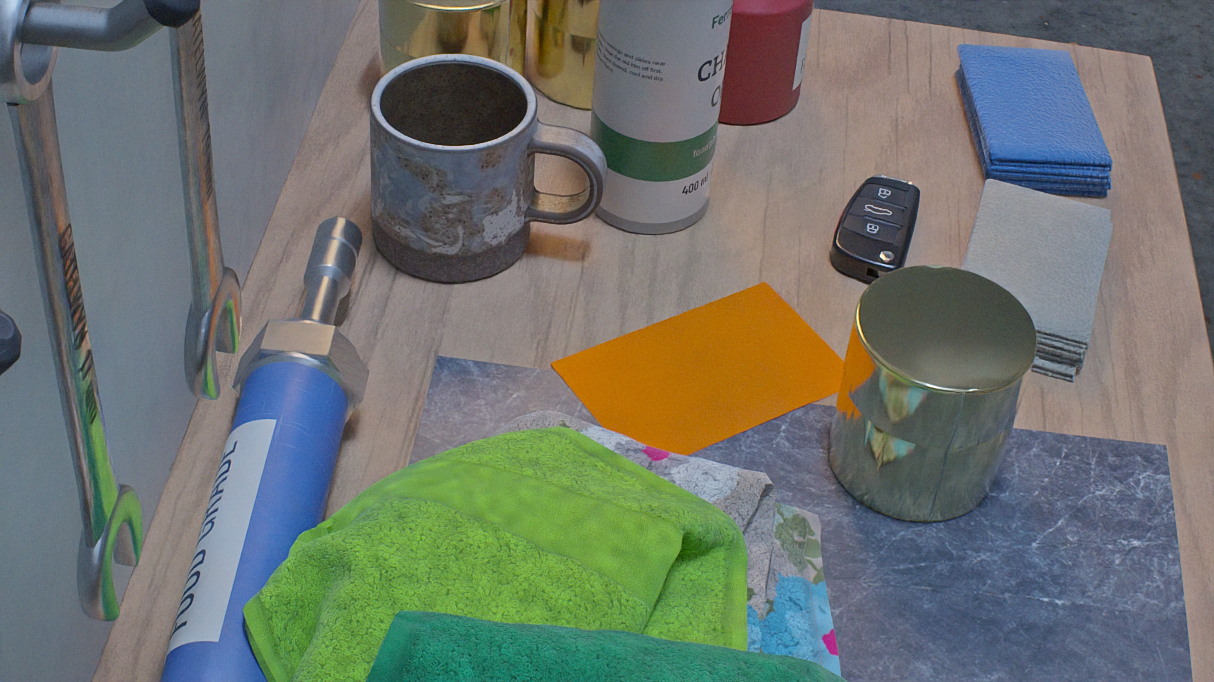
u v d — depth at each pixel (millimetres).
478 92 931
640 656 654
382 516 698
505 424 806
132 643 735
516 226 913
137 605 751
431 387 859
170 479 807
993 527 806
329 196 964
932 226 970
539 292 915
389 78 905
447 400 853
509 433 769
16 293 589
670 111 902
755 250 947
